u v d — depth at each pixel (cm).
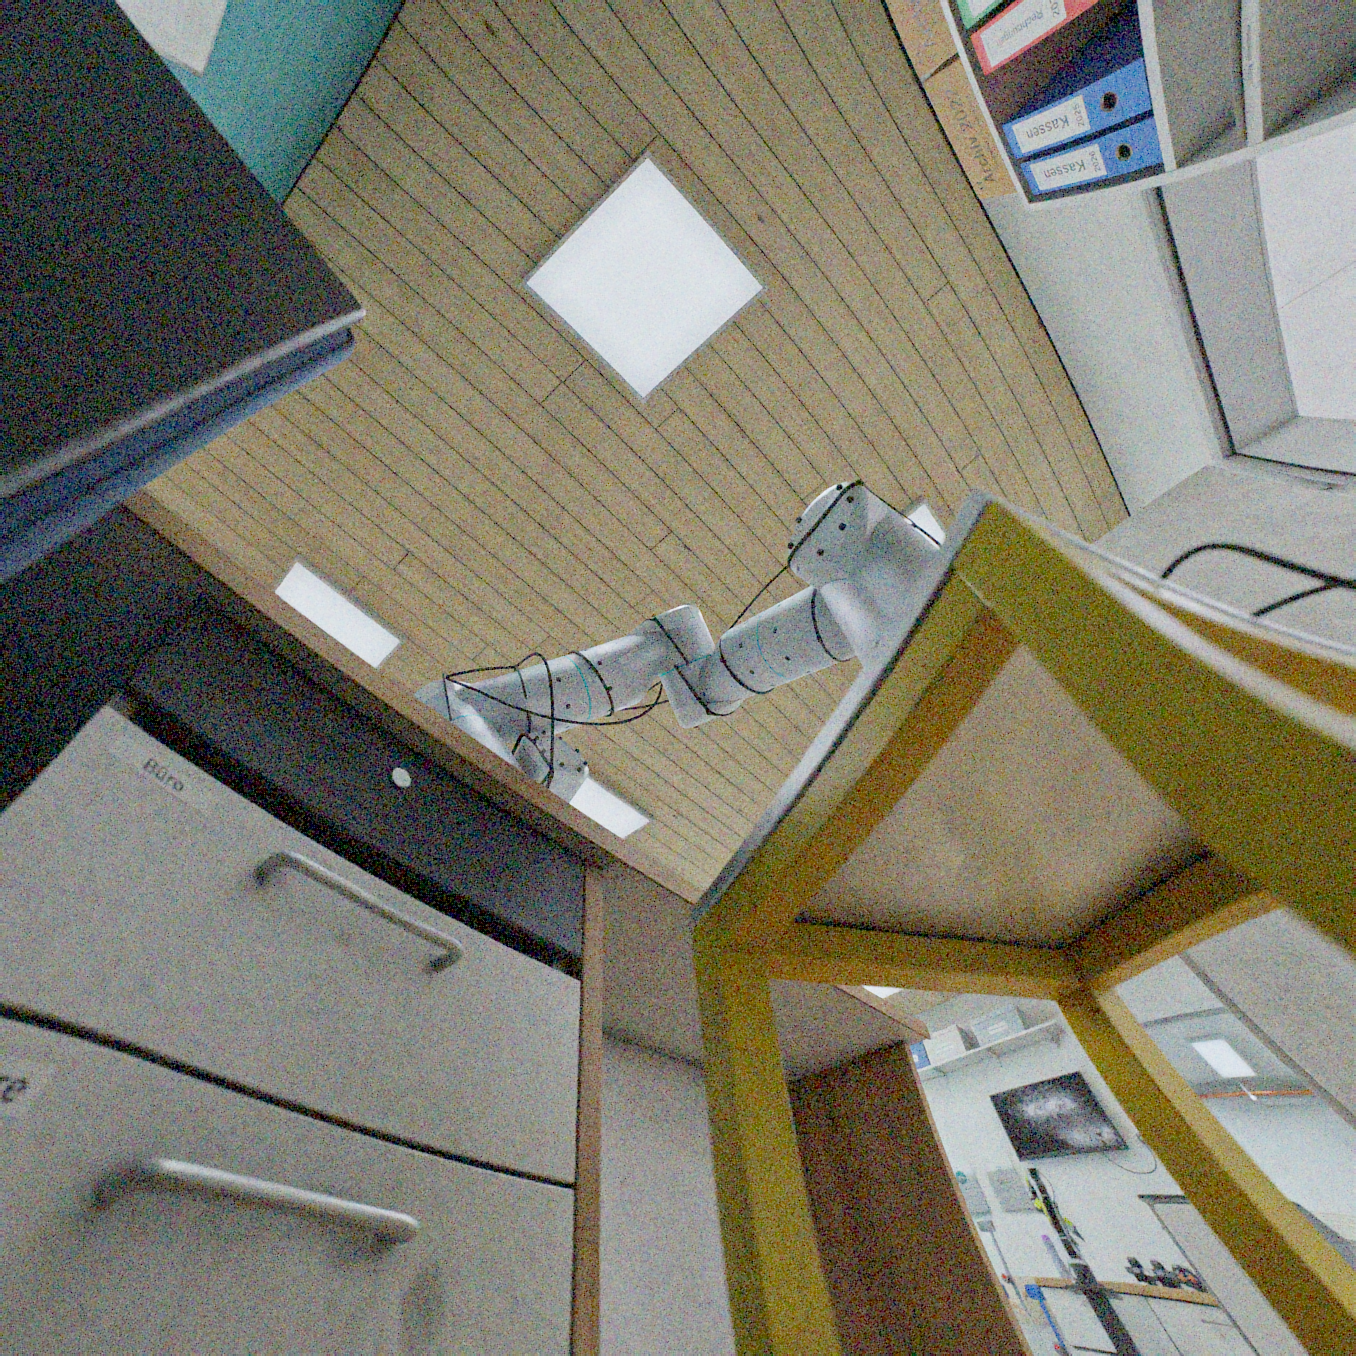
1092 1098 394.3
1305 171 182.1
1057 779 33.6
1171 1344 314.7
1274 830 12.2
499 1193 33.9
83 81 31.7
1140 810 35.4
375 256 202.7
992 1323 67.8
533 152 183.6
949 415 228.5
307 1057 31.7
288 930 36.0
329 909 39.2
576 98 174.6
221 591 46.6
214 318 32.9
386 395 231.2
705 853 377.3
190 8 110.0
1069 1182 385.3
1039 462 236.5
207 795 37.4
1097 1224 369.7
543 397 231.8
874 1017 87.4
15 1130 22.3
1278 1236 32.6
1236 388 156.8
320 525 261.8
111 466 26.8
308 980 34.9
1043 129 103.9
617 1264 64.3
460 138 181.0
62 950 26.3
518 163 185.6
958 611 25.0
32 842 27.9
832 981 40.4
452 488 252.6
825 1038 91.4
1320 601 131.0
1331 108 76.3
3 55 28.1
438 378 227.7
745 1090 29.8
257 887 36.3
